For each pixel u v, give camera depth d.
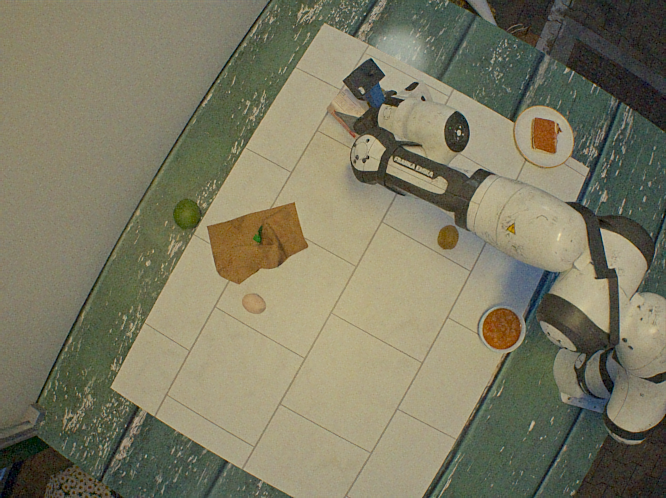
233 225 1.229
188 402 1.184
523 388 1.189
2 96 0.623
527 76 1.281
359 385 1.190
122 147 1.028
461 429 1.178
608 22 2.246
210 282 1.217
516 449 1.172
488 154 1.255
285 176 1.247
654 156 1.259
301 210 1.238
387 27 1.295
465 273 1.221
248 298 1.172
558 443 1.172
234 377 1.192
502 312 1.159
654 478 1.992
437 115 0.882
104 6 0.727
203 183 1.246
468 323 1.207
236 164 1.251
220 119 1.265
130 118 0.997
